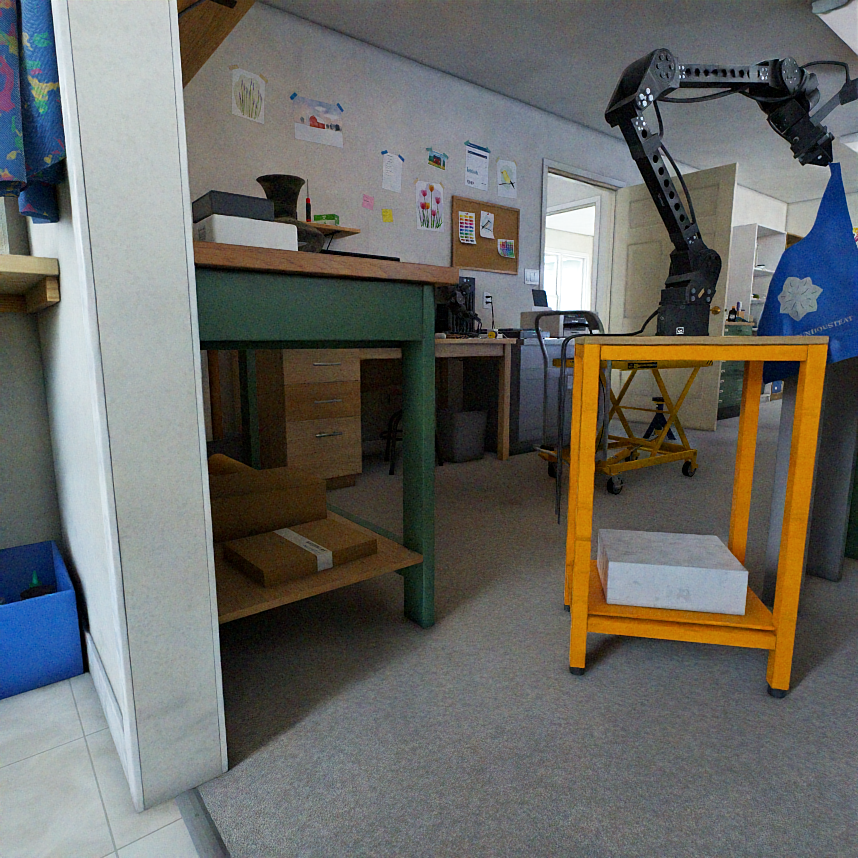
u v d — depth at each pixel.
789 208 7.112
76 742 1.037
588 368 1.129
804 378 1.059
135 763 0.868
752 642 1.155
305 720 1.096
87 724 1.086
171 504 0.851
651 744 1.030
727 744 1.030
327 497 2.651
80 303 0.871
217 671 0.931
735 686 1.202
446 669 1.266
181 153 0.798
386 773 0.962
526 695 1.173
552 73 3.642
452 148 3.748
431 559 1.428
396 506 2.506
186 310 0.829
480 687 1.200
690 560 1.243
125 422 0.798
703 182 4.370
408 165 3.551
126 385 0.793
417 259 3.687
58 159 0.792
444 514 2.391
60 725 1.083
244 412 2.281
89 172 0.734
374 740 1.041
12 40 0.735
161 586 0.858
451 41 3.250
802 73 1.250
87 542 1.122
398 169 3.509
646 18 3.020
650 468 3.241
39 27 0.734
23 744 1.032
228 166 2.880
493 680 1.224
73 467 1.179
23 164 0.756
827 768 0.972
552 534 2.143
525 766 0.977
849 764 0.981
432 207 3.707
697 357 1.088
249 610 1.137
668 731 1.064
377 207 3.451
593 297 5.562
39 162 0.783
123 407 0.794
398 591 1.659
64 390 1.162
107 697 1.042
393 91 3.417
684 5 2.903
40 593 1.365
